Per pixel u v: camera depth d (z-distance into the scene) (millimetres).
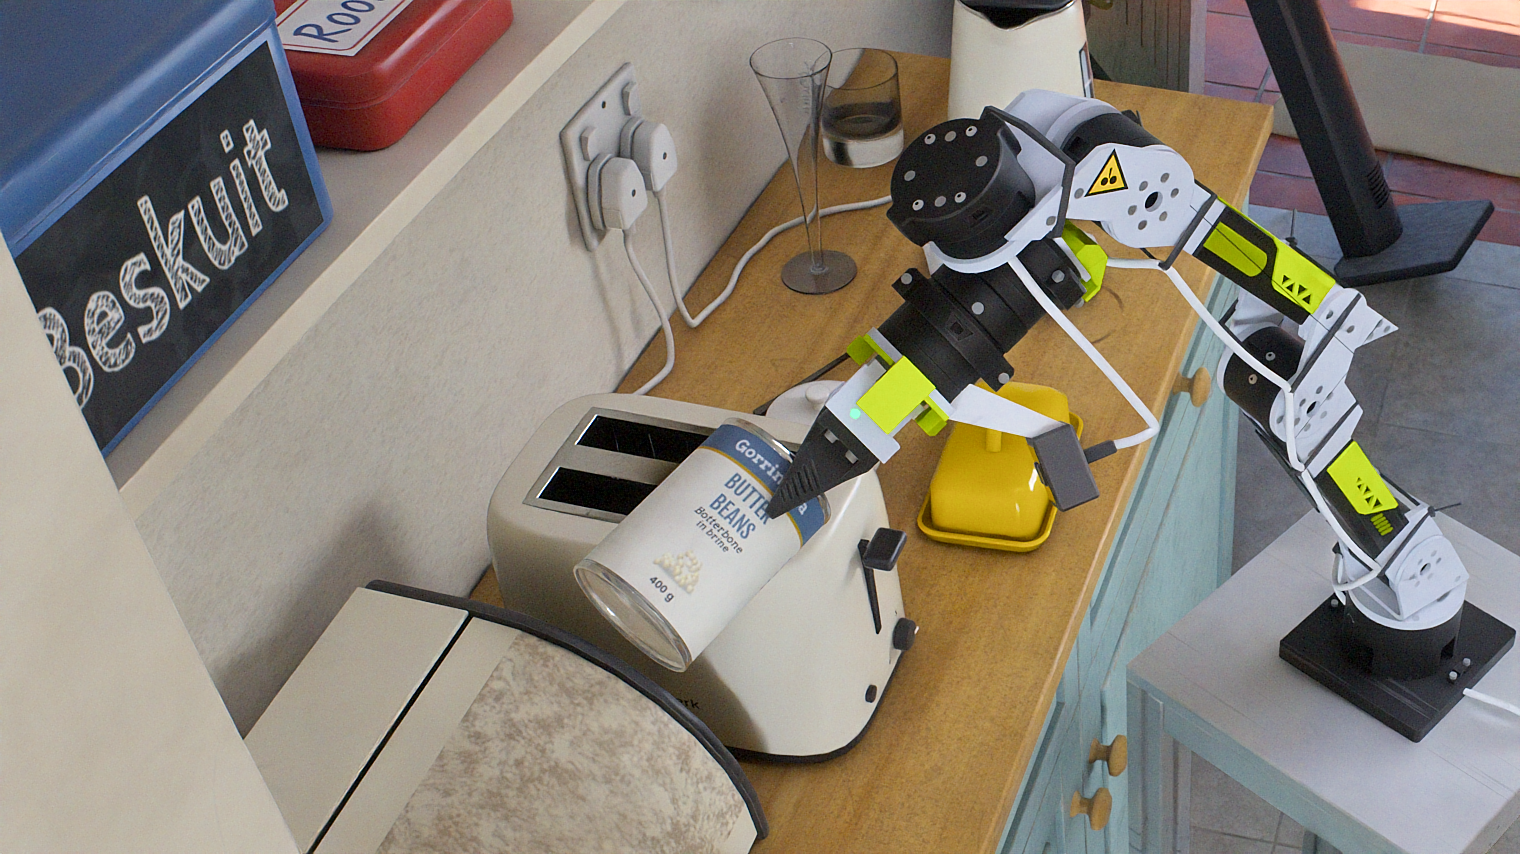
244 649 1112
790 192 1809
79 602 427
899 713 1321
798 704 1230
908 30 2157
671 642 864
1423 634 1415
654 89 1553
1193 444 1973
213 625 1077
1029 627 1393
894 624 1319
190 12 719
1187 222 985
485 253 1330
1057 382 1614
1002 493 1428
